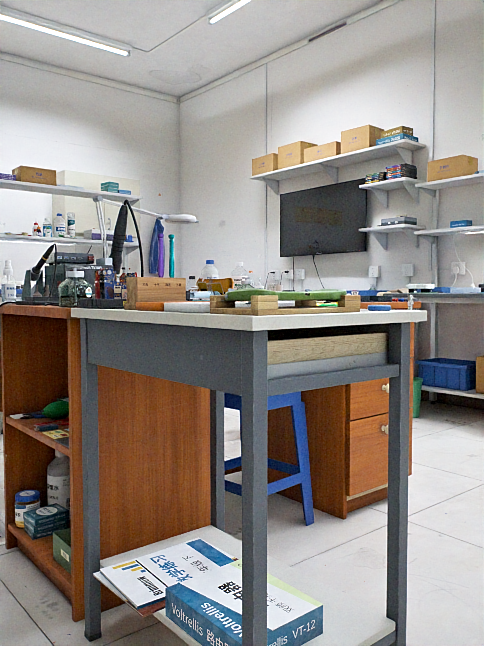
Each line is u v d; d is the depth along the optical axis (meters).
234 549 1.371
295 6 4.424
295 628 0.985
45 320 1.794
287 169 4.813
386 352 1.065
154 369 1.036
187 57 5.379
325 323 0.887
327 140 4.803
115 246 1.689
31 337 1.769
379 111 4.389
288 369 0.904
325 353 0.965
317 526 1.917
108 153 5.959
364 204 4.420
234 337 0.854
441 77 3.980
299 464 1.902
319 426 2.044
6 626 1.344
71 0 4.329
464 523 1.940
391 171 4.071
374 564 1.648
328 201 4.702
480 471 2.505
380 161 4.396
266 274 5.436
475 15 3.777
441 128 3.992
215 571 1.150
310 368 0.936
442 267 4.020
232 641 0.928
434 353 3.997
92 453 1.270
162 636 1.304
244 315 0.833
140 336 1.071
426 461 2.655
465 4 3.828
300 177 5.059
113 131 5.986
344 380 0.950
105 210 5.615
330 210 4.688
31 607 1.425
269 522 1.951
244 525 0.843
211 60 5.449
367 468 2.017
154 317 0.993
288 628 0.974
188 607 1.026
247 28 4.791
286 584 1.098
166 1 4.346
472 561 1.666
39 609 1.416
